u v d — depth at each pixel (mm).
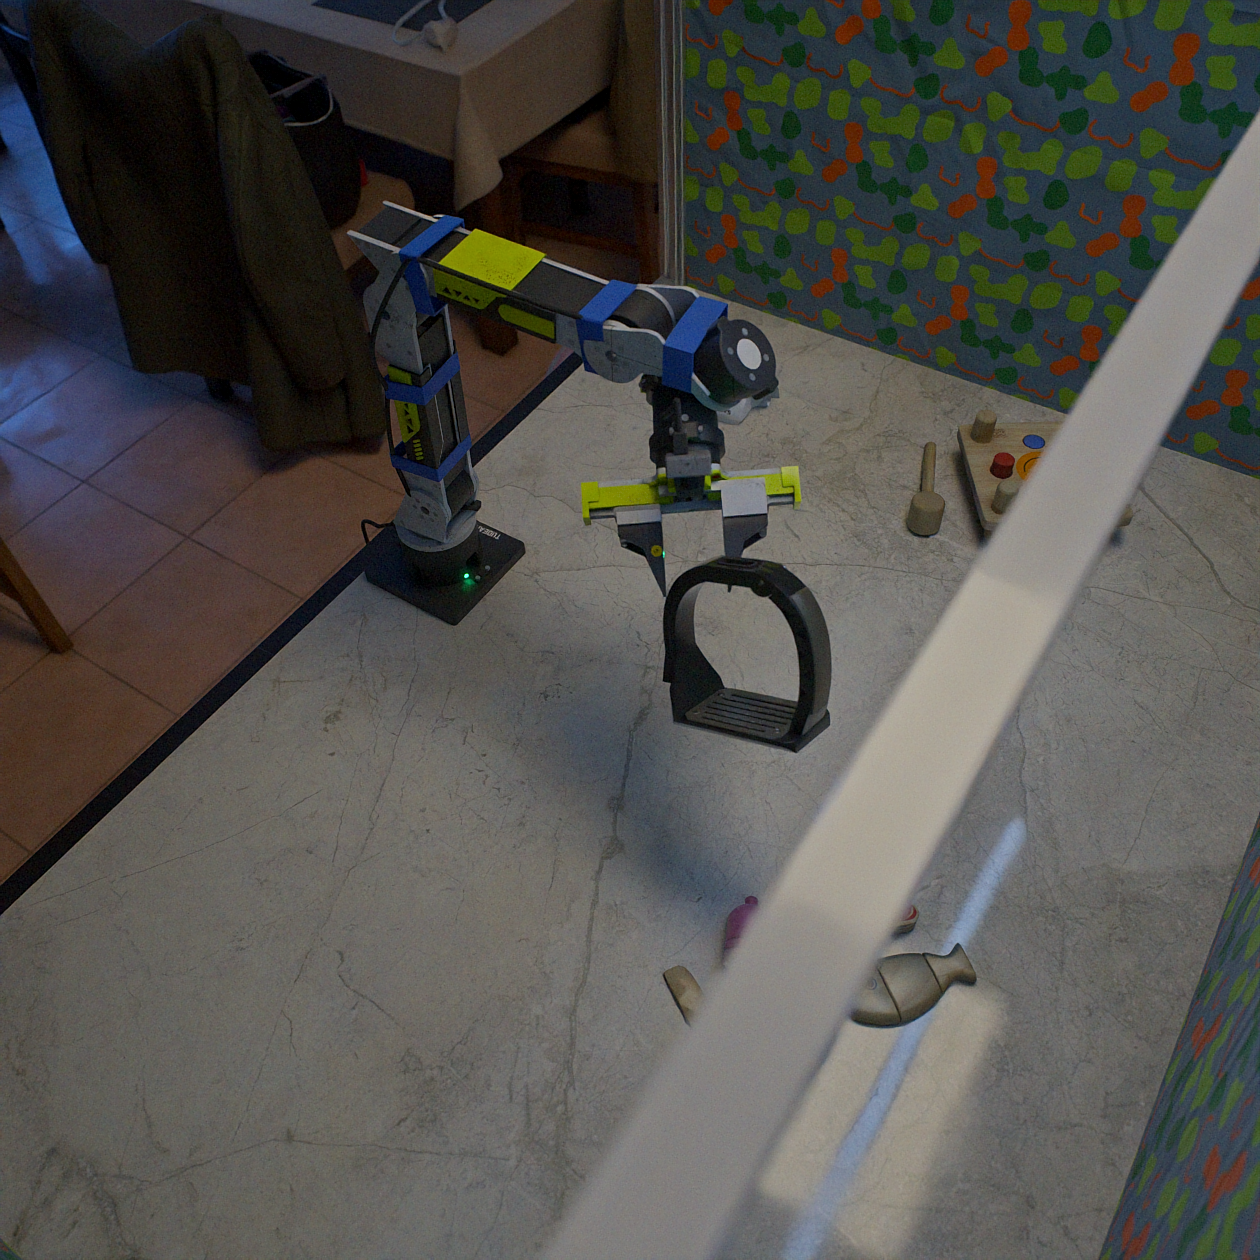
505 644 1319
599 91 2672
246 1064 1024
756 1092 301
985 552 420
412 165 3555
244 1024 1048
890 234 1493
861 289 1576
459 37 2371
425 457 1202
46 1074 1027
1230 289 514
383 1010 1050
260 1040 1038
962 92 1315
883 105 1379
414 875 1136
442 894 1121
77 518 2611
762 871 1121
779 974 322
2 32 2911
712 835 1149
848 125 1423
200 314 2570
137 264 2483
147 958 1093
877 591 1344
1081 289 1395
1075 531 424
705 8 1425
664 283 1714
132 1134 990
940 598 1333
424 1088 1004
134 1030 1049
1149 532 1384
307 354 2387
